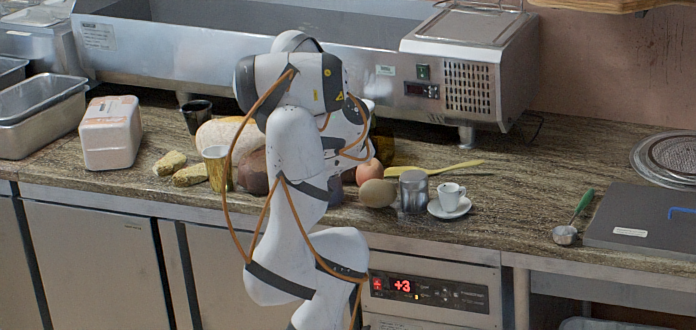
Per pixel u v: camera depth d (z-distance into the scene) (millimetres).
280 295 1941
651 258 2476
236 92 1879
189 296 2796
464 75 2838
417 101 2879
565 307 3382
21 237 2807
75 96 2880
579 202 2657
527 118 3200
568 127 3156
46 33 2960
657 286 2524
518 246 2513
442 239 2543
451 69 2822
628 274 2525
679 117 3193
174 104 3135
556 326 3277
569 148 3018
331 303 2018
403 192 2588
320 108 1935
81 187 2670
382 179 2694
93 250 2778
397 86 2871
